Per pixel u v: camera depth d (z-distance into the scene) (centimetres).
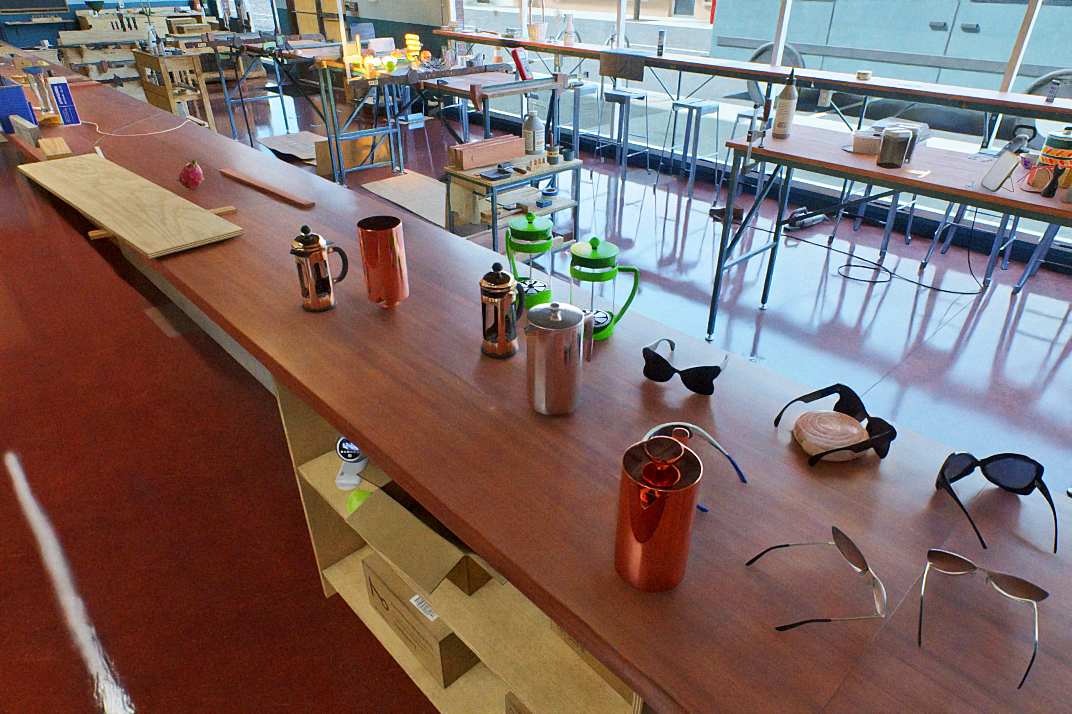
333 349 143.9
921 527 99.8
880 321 392.7
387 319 155.9
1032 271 448.5
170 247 185.8
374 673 198.0
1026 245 466.0
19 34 1128.0
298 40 686.5
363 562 192.3
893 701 76.4
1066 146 255.6
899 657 81.2
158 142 301.5
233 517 252.6
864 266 461.6
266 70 1223.9
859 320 393.6
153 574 229.2
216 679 196.1
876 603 86.9
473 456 113.4
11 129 313.2
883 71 833.1
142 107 370.3
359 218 215.8
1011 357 357.9
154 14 1195.6
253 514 254.1
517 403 126.9
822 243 499.9
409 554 149.4
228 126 829.1
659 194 601.1
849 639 83.3
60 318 389.7
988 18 739.0
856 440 112.9
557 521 100.4
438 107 454.1
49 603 218.7
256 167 267.0
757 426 121.1
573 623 87.3
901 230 522.1
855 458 113.5
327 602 219.7
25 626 211.2
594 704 131.5
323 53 597.5
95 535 244.4
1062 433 300.6
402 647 190.8
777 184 583.5
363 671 198.6
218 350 359.3
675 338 149.0
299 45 621.7
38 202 571.3
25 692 192.3
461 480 108.1
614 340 148.0
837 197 550.6
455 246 195.5
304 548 239.6
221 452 285.6
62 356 352.9
